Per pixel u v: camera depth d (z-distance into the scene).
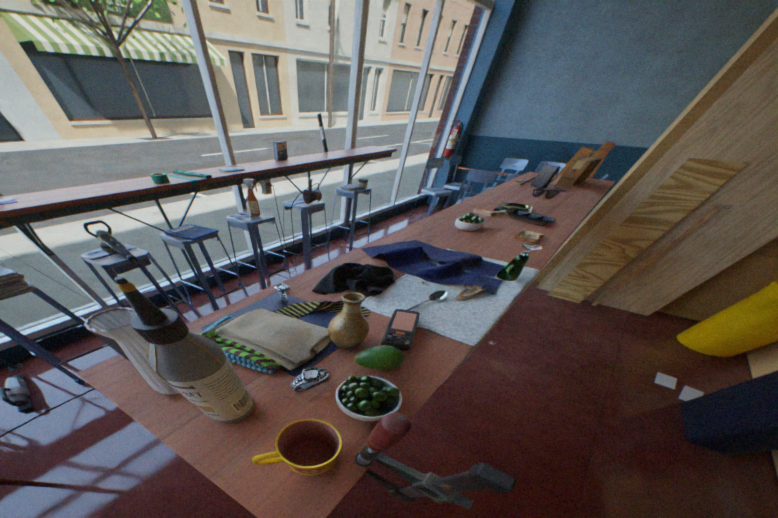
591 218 2.254
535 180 1.697
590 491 1.338
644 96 3.059
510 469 1.410
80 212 1.434
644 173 1.926
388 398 0.460
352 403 0.433
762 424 1.274
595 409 1.694
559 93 3.355
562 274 2.562
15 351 1.850
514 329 2.270
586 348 2.110
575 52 3.080
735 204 1.765
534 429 1.584
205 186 1.796
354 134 2.775
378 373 0.541
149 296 2.296
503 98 3.630
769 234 1.779
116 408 1.641
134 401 0.482
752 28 2.498
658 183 1.871
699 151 1.695
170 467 1.389
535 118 3.614
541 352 2.068
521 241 1.057
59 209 1.370
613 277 2.374
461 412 1.661
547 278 2.654
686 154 1.728
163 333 0.249
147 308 0.233
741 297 2.138
